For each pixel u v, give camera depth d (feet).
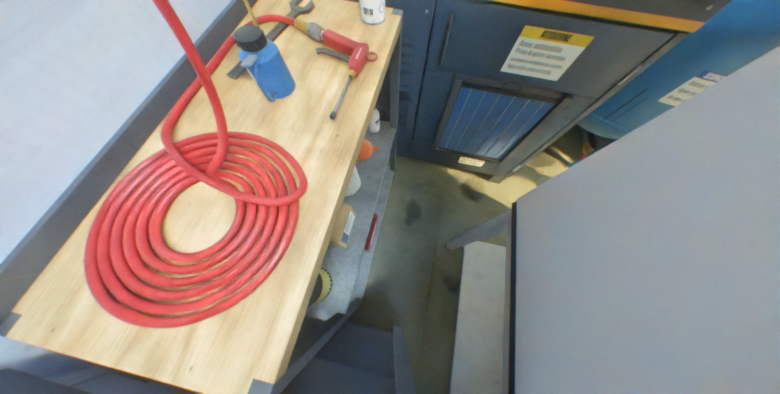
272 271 0.912
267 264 0.883
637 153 0.836
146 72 1.107
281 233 0.944
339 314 1.957
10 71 0.751
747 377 0.486
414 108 2.929
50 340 0.802
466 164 3.946
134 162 1.086
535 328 1.172
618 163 0.904
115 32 0.972
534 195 1.448
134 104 1.088
